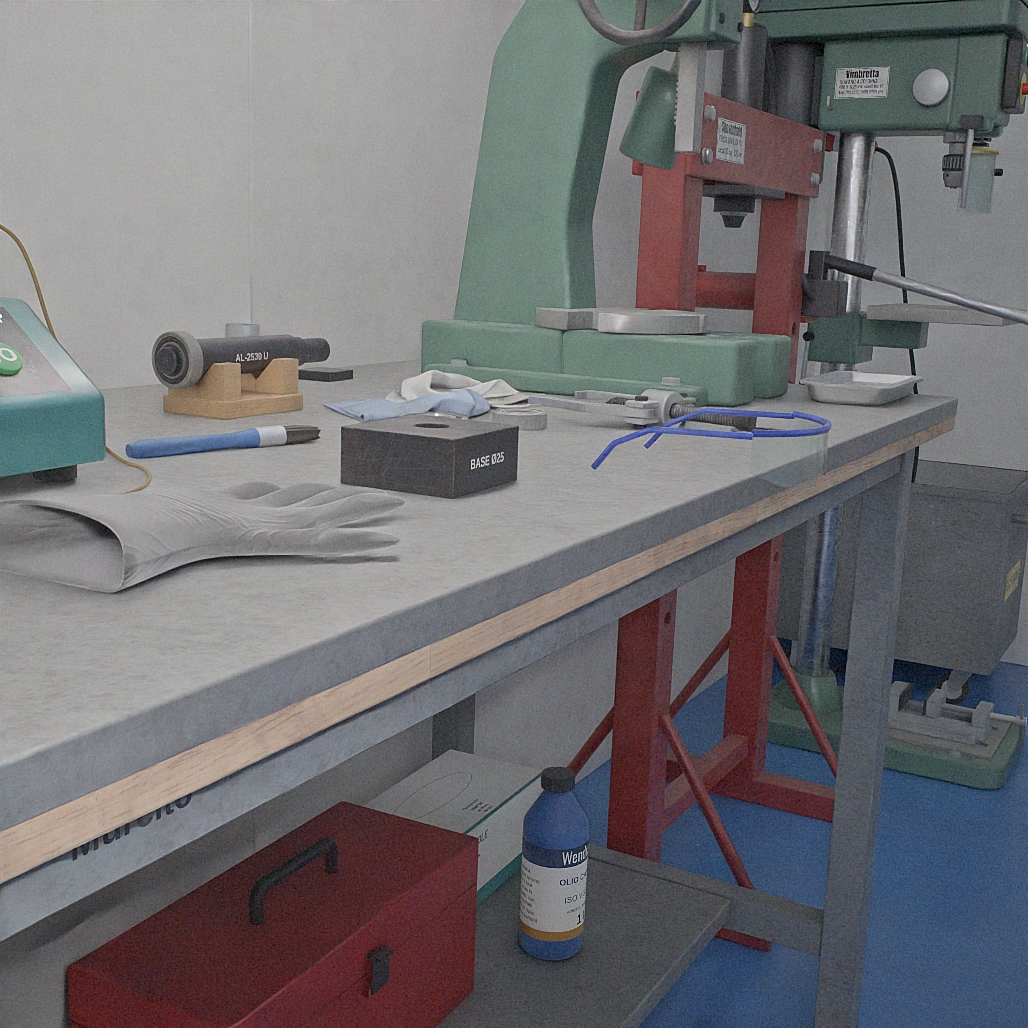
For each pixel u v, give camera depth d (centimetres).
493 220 159.8
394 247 184.8
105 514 59.8
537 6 152.3
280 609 57.7
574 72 151.3
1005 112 262.0
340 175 172.1
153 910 159.2
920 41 259.9
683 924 174.3
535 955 164.1
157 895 159.4
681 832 243.4
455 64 192.1
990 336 344.8
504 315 161.1
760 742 257.0
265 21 155.9
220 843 168.6
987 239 341.3
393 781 203.1
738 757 250.8
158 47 141.8
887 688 168.5
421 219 189.7
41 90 129.3
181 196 147.7
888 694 169.6
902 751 275.0
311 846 139.6
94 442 85.5
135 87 139.8
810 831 245.9
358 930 131.3
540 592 70.0
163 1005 117.4
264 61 156.6
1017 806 260.9
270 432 103.3
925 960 201.7
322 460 98.0
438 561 67.6
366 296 180.6
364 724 65.1
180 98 145.6
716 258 292.7
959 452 353.5
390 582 63.0
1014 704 322.1
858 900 172.3
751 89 209.3
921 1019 185.9
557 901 162.0
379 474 87.0
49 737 42.0
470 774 191.4
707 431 93.1
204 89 148.6
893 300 355.9
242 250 157.6
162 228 145.8
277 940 128.8
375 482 87.3
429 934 144.8
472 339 157.5
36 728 42.8
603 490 89.8
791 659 338.4
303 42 162.3
